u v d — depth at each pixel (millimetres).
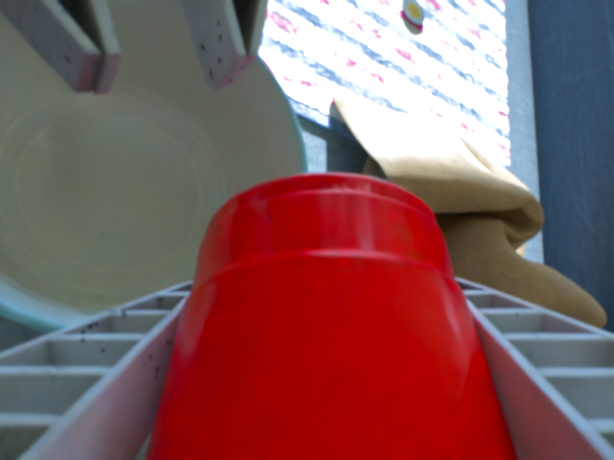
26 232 183
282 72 296
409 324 69
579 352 81
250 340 67
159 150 227
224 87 82
